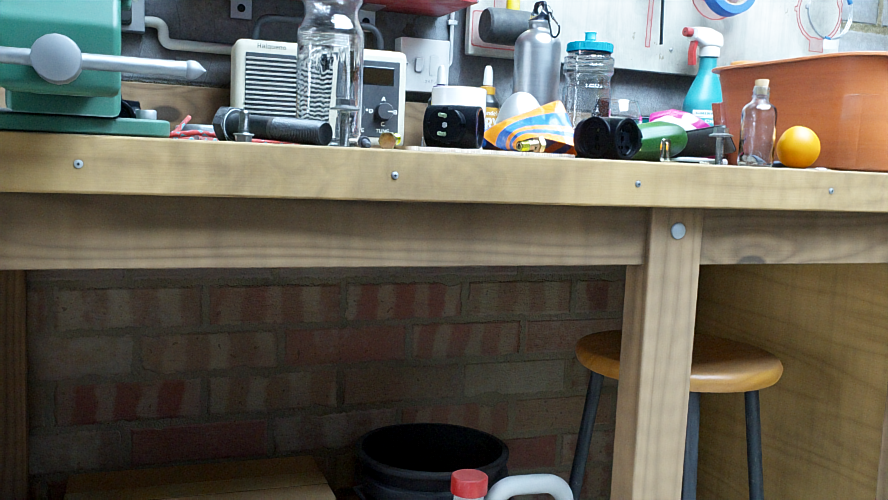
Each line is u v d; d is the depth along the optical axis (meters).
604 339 1.345
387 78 1.244
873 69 1.053
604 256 0.925
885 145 1.081
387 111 1.236
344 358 1.443
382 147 0.854
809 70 1.118
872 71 1.054
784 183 0.963
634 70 1.553
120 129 0.694
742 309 1.501
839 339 1.305
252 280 1.367
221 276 1.348
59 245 0.717
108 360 1.299
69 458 1.295
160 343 1.325
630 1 1.522
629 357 0.972
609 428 1.670
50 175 0.676
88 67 0.561
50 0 0.576
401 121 1.263
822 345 1.336
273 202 0.781
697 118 1.394
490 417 1.565
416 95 1.433
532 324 1.575
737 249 0.993
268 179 0.742
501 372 1.562
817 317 1.345
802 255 1.033
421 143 1.343
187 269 1.326
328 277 1.415
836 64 1.078
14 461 1.197
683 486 1.177
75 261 0.723
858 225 1.061
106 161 0.690
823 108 1.105
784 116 1.169
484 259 0.870
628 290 0.973
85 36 0.579
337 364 1.440
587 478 1.665
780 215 1.012
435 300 1.494
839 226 1.050
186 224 0.754
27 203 0.704
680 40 1.573
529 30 1.303
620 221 0.927
